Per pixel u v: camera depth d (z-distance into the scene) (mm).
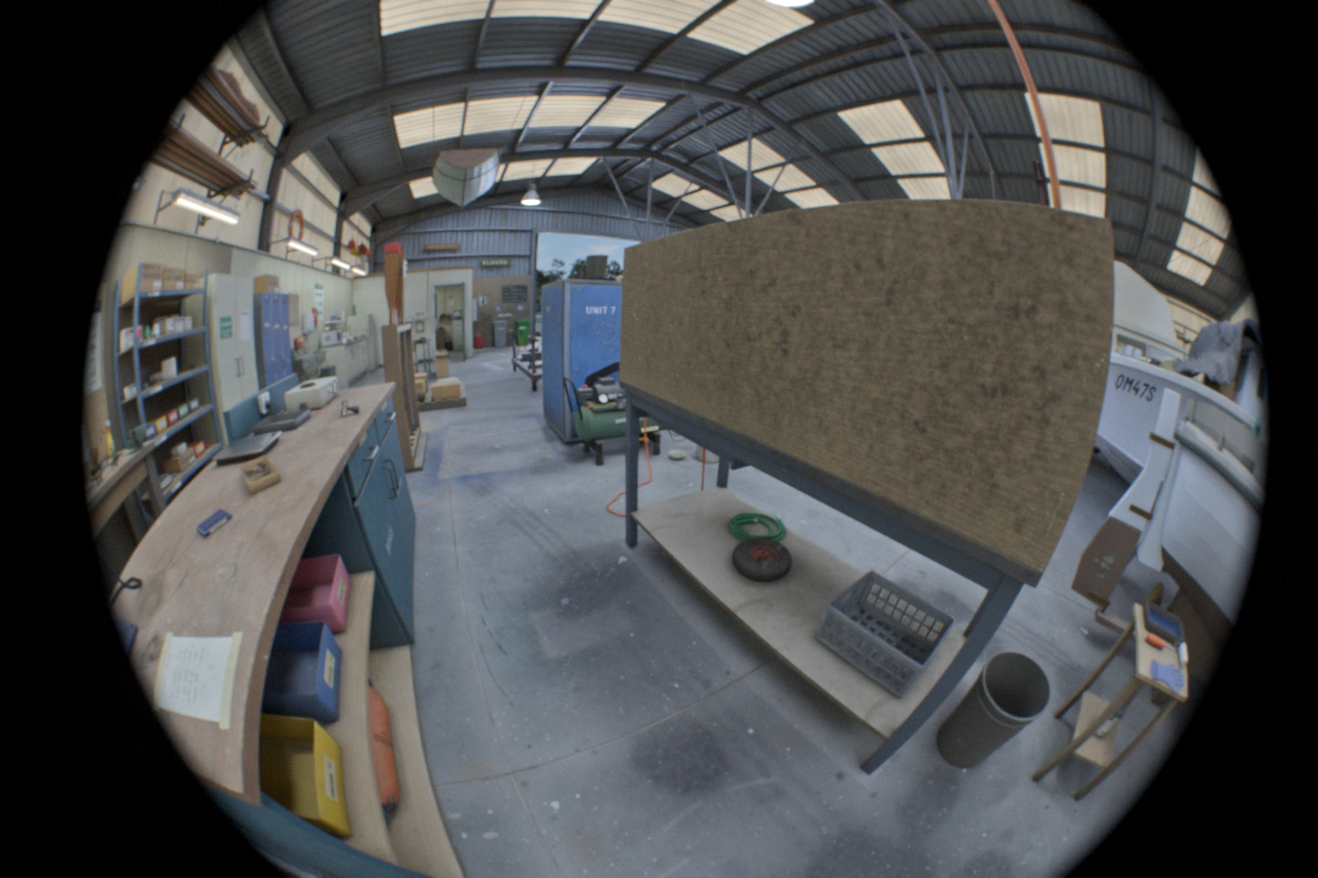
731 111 6232
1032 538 424
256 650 174
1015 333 431
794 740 898
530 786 685
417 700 862
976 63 2172
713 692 1118
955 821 408
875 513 756
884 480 702
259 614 221
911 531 678
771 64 4209
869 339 693
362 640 628
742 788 739
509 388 5557
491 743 800
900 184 7053
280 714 280
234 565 261
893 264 610
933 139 4617
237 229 1562
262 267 2257
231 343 1500
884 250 618
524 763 760
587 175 10570
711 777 784
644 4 2470
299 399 1017
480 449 3133
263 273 2317
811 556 1580
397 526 1311
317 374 4297
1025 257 380
